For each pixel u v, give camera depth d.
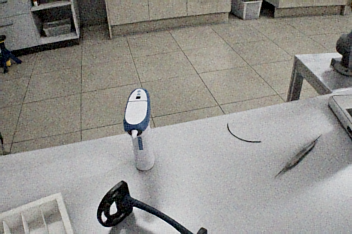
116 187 0.416
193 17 3.164
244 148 0.579
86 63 2.605
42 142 1.765
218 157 0.562
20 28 2.643
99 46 2.894
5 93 2.263
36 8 2.604
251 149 0.575
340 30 3.115
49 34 2.968
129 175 0.534
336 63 1.030
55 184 0.519
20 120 1.957
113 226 0.448
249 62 2.498
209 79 2.288
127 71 2.444
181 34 3.046
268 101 2.024
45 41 2.822
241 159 0.555
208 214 0.461
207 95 2.111
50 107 2.070
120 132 1.820
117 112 1.988
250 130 0.621
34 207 0.440
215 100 2.060
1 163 0.564
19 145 1.747
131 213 0.468
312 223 0.432
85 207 0.478
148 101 0.495
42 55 2.812
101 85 2.281
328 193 0.476
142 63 2.548
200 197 0.489
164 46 2.816
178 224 0.401
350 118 0.596
